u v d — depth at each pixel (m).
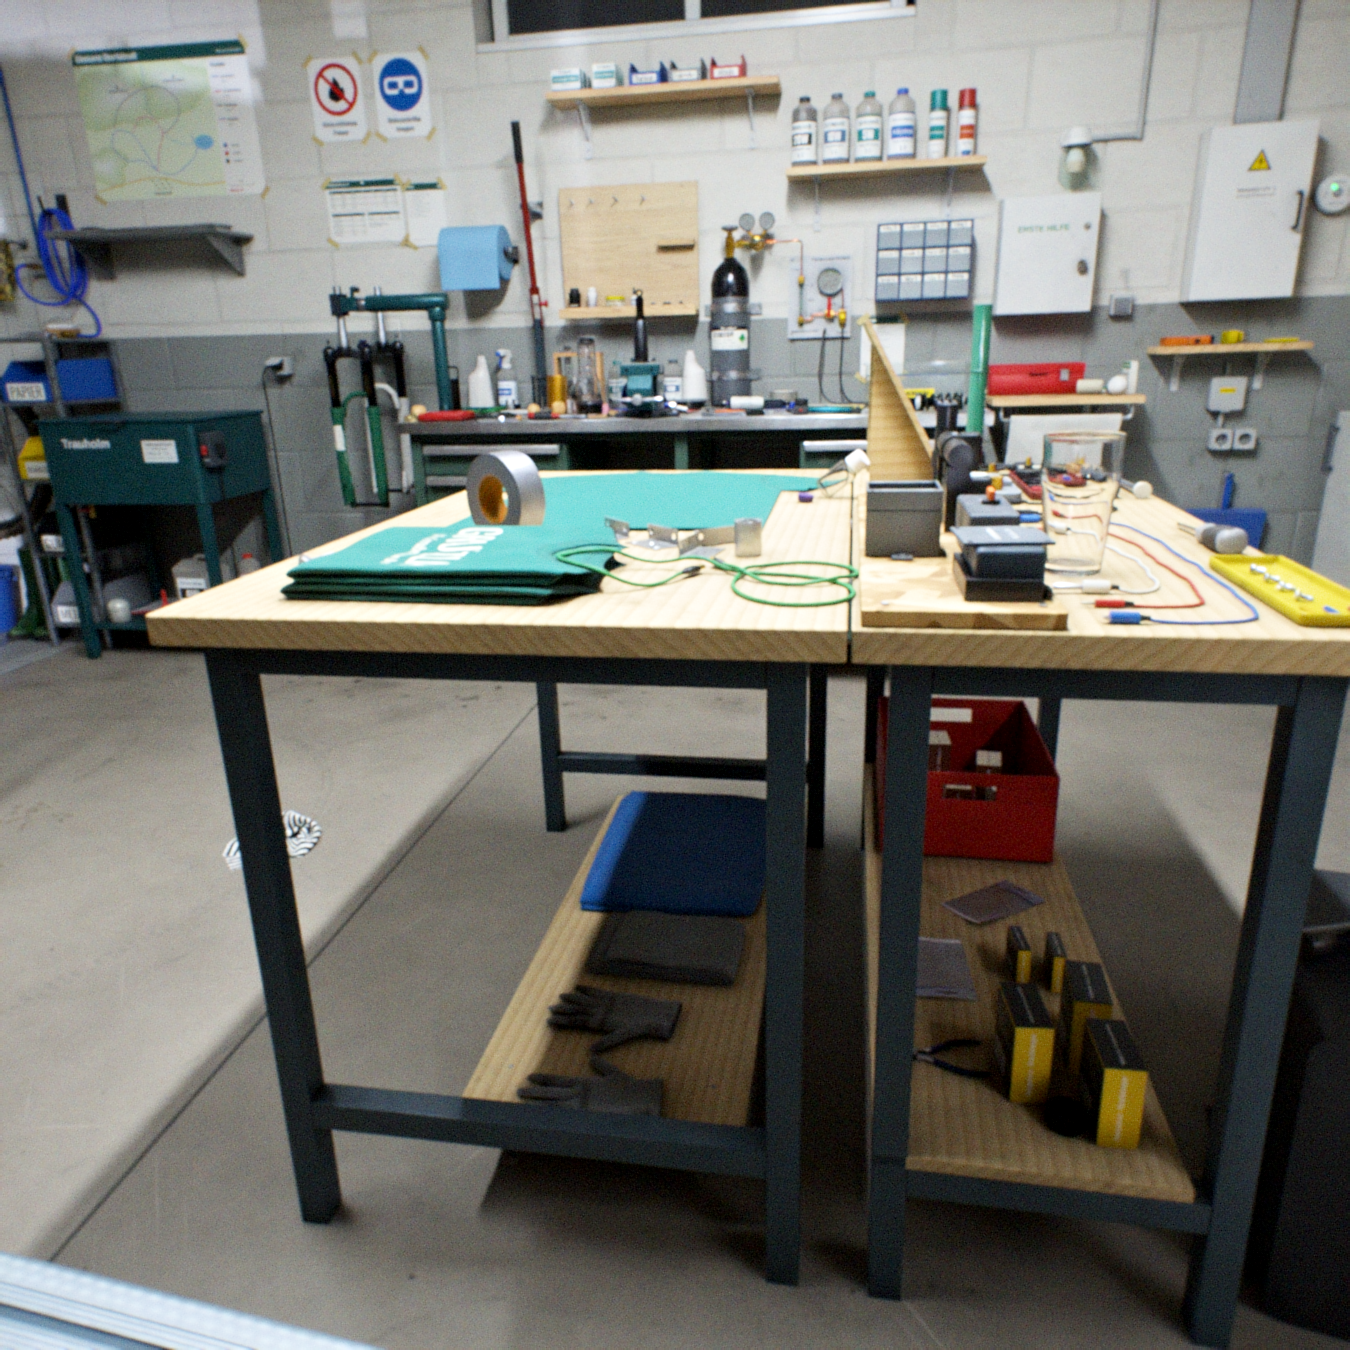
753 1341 1.196
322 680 3.643
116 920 2.129
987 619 0.942
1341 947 1.213
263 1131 1.540
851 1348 1.185
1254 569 1.104
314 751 2.995
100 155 3.896
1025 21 3.245
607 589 1.146
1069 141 3.215
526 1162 1.464
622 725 3.125
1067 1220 1.346
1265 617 0.957
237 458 3.876
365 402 3.883
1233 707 3.125
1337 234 3.276
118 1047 1.739
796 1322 1.217
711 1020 1.567
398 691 3.501
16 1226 1.392
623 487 1.931
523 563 1.140
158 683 3.665
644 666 1.041
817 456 3.152
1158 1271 1.272
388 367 3.954
